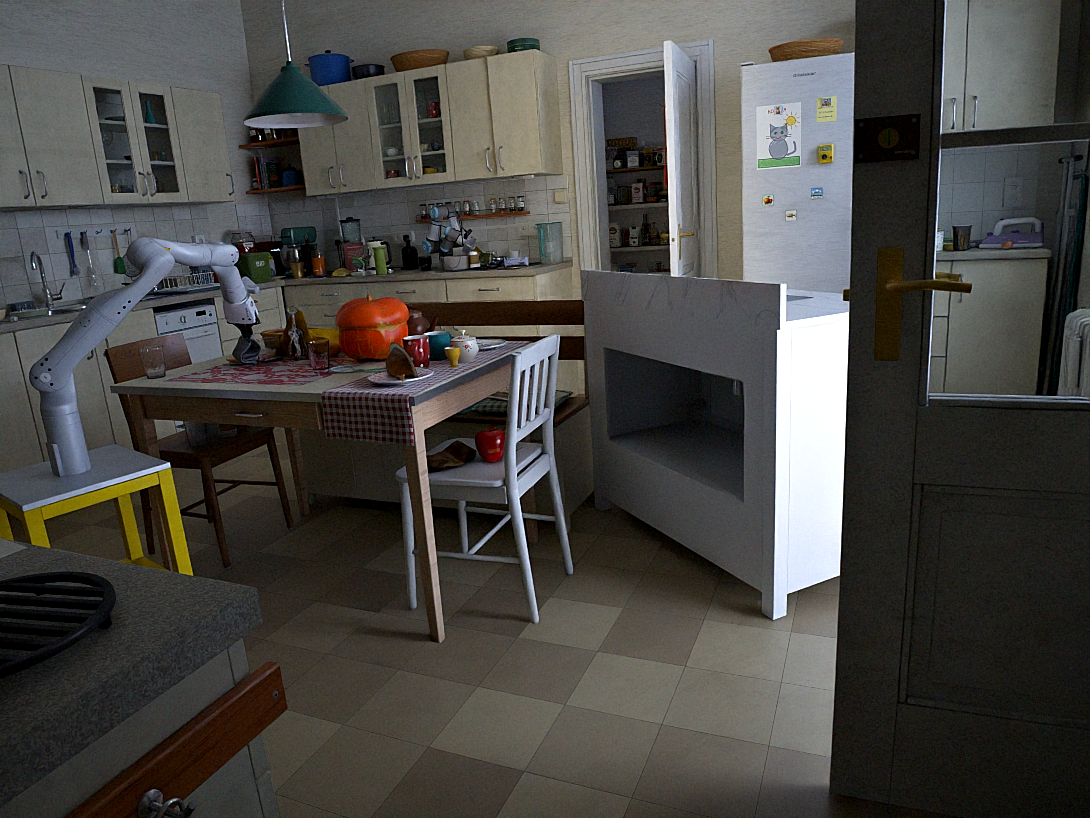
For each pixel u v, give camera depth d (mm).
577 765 1658
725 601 2307
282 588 2595
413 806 1570
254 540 3024
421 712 1879
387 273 4945
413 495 2087
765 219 3708
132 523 2390
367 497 3227
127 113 4227
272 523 3191
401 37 4951
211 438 2850
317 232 5613
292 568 2746
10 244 3971
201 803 605
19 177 3686
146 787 537
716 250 4477
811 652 2010
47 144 3809
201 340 4507
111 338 3948
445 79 4544
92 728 509
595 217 4773
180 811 540
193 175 4677
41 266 4010
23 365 3521
